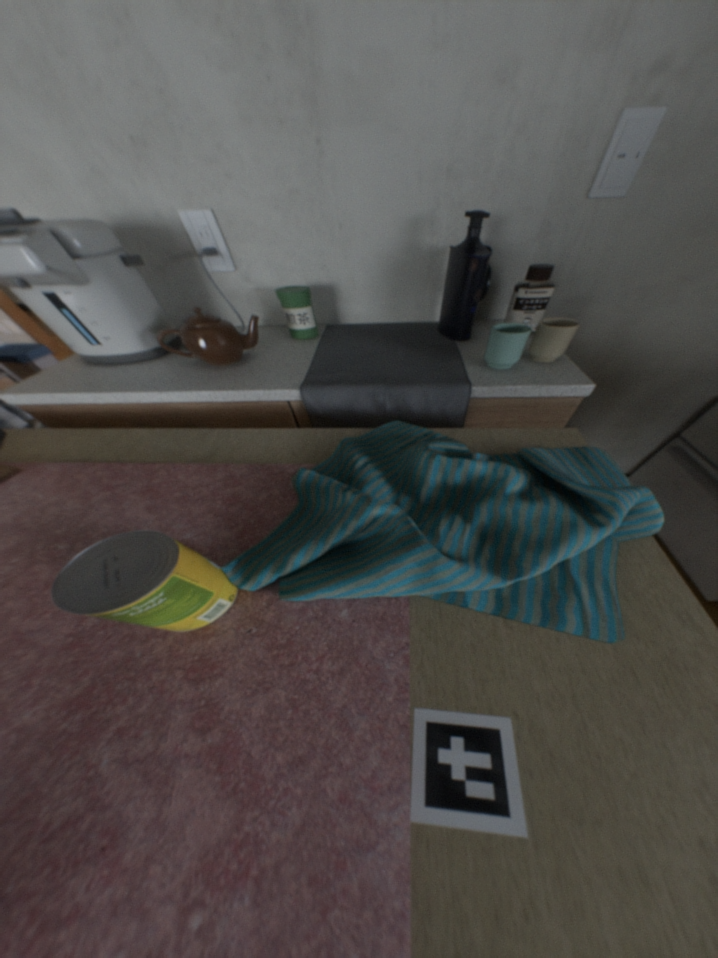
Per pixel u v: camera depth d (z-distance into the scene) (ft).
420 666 0.793
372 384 1.785
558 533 0.957
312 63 1.531
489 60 1.513
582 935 0.503
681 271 2.282
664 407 3.437
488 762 0.657
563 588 0.915
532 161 1.808
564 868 0.553
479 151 1.778
